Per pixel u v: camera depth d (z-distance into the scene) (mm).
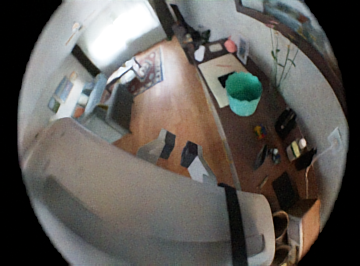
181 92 1977
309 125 305
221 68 741
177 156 1530
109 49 3173
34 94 842
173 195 55
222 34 1012
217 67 759
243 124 537
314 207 117
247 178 432
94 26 2152
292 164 347
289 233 186
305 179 276
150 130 1893
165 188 56
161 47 3248
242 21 533
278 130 418
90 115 1409
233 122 563
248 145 488
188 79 2054
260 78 593
